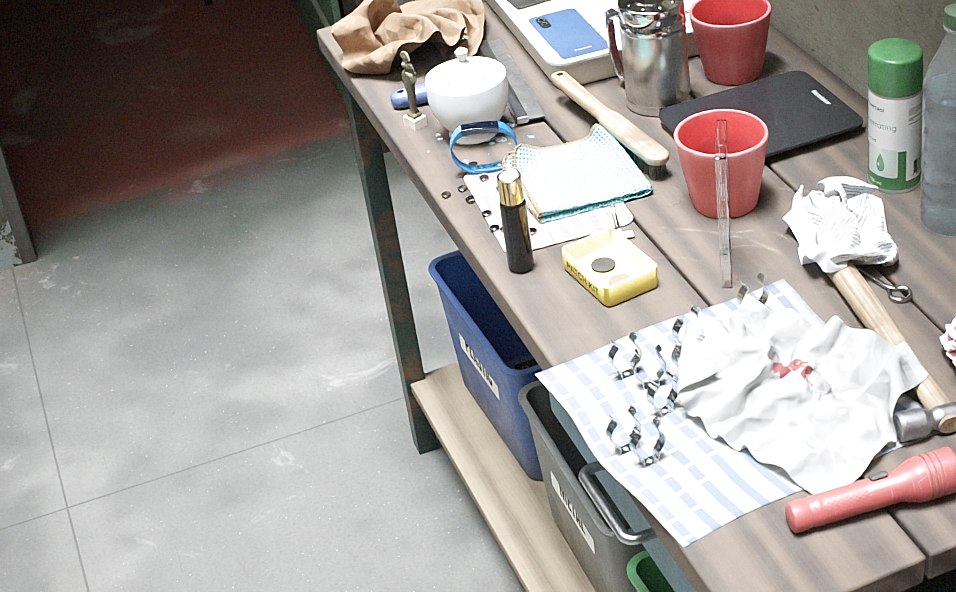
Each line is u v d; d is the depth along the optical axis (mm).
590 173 1959
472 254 1882
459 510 2727
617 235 1824
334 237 3467
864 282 1699
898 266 1752
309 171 3708
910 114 1807
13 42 4547
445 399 2718
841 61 2098
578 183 1944
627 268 1807
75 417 3064
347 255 3403
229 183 3711
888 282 1731
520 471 2548
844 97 2064
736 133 1887
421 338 3135
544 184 1952
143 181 3773
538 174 1972
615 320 1737
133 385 3125
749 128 1872
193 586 2650
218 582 2652
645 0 2013
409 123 2128
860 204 1824
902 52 1784
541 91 2171
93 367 3191
